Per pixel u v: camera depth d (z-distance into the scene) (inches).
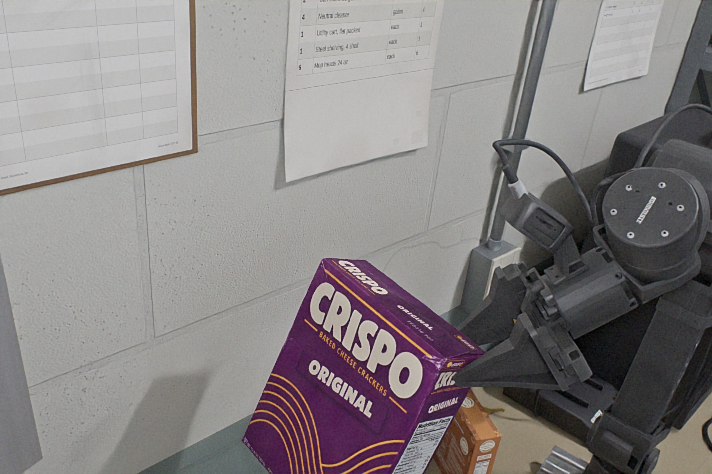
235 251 26.76
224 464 32.27
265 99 24.53
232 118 23.87
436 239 36.80
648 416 30.75
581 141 44.04
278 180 26.72
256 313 29.20
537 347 18.86
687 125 41.86
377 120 29.05
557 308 20.06
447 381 20.94
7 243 20.09
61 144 19.72
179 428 28.94
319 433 23.02
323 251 30.55
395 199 32.64
